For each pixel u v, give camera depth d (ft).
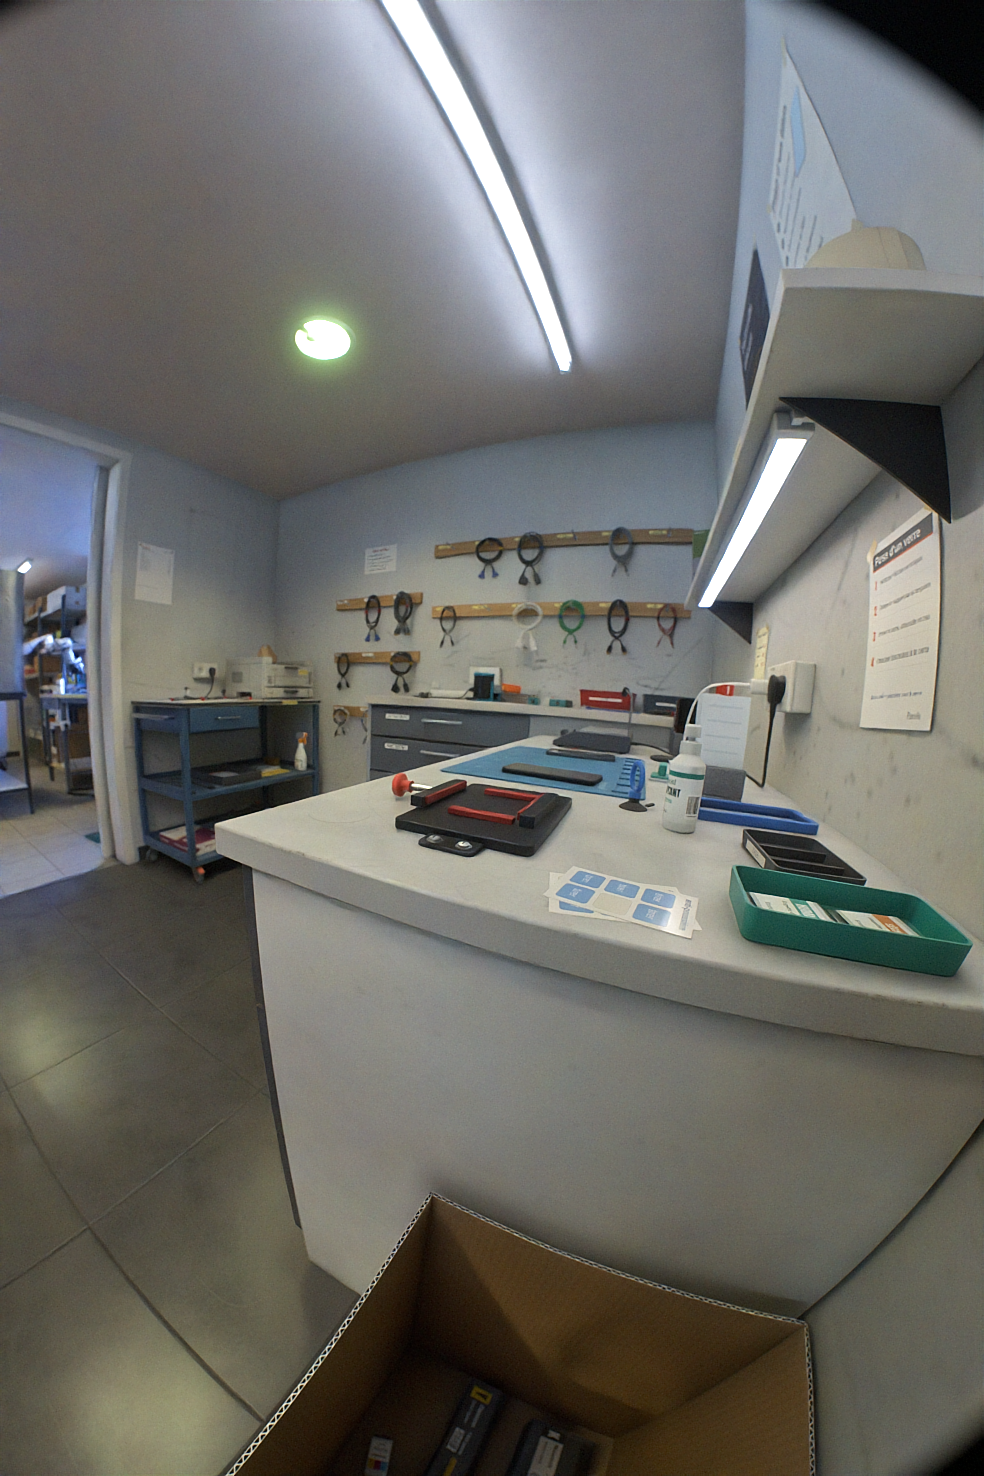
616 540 5.330
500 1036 0.869
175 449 5.914
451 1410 0.976
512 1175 0.910
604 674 5.802
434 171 1.807
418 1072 1.009
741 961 0.601
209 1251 1.639
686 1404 0.612
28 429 4.074
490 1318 0.968
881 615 1.072
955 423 0.560
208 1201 1.935
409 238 2.452
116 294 2.679
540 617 5.945
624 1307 0.710
